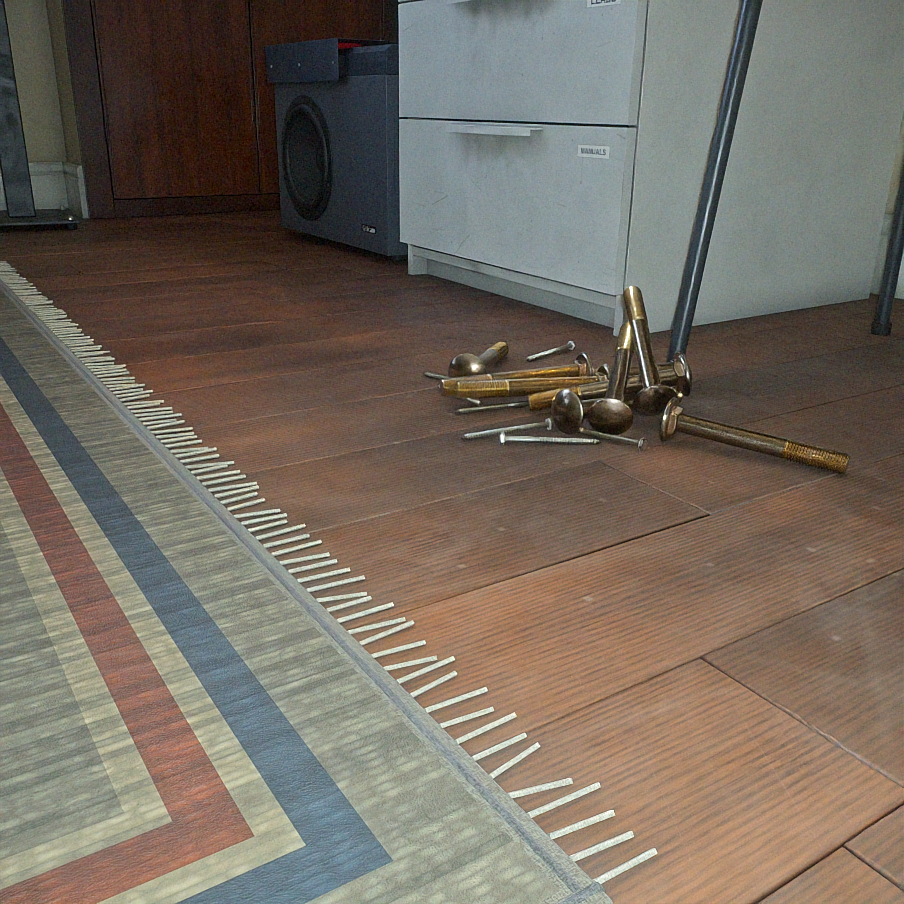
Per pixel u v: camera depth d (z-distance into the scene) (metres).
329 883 0.344
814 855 0.368
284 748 0.416
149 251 1.830
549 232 1.252
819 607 0.552
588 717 0.450
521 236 1.306
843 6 1.232
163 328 1.207
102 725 0.430
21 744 0.416
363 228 1.765
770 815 0.389
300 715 0.439
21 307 1.292
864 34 1.273
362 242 1.780
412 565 0.595
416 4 1.419
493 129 1.268
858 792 0.403
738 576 0.588
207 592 0.548
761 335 1.225
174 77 2.315
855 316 1.347
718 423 0.797
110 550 0.597
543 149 1.230
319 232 1.935
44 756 0.409
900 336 1.230
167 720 0.434
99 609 0.528
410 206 1.548
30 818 0.373
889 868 0.362
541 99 1.215
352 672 0.473
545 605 0.550
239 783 0.394
